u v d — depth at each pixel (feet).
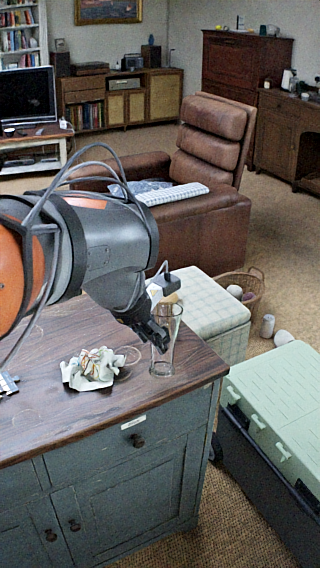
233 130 8.164
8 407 2.999
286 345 5.305
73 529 3.377
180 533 4.846
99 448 3.134
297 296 8.899
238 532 4.834
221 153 8.489
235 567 4.444
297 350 5.227
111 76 18.495
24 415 2.947
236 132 8.188
